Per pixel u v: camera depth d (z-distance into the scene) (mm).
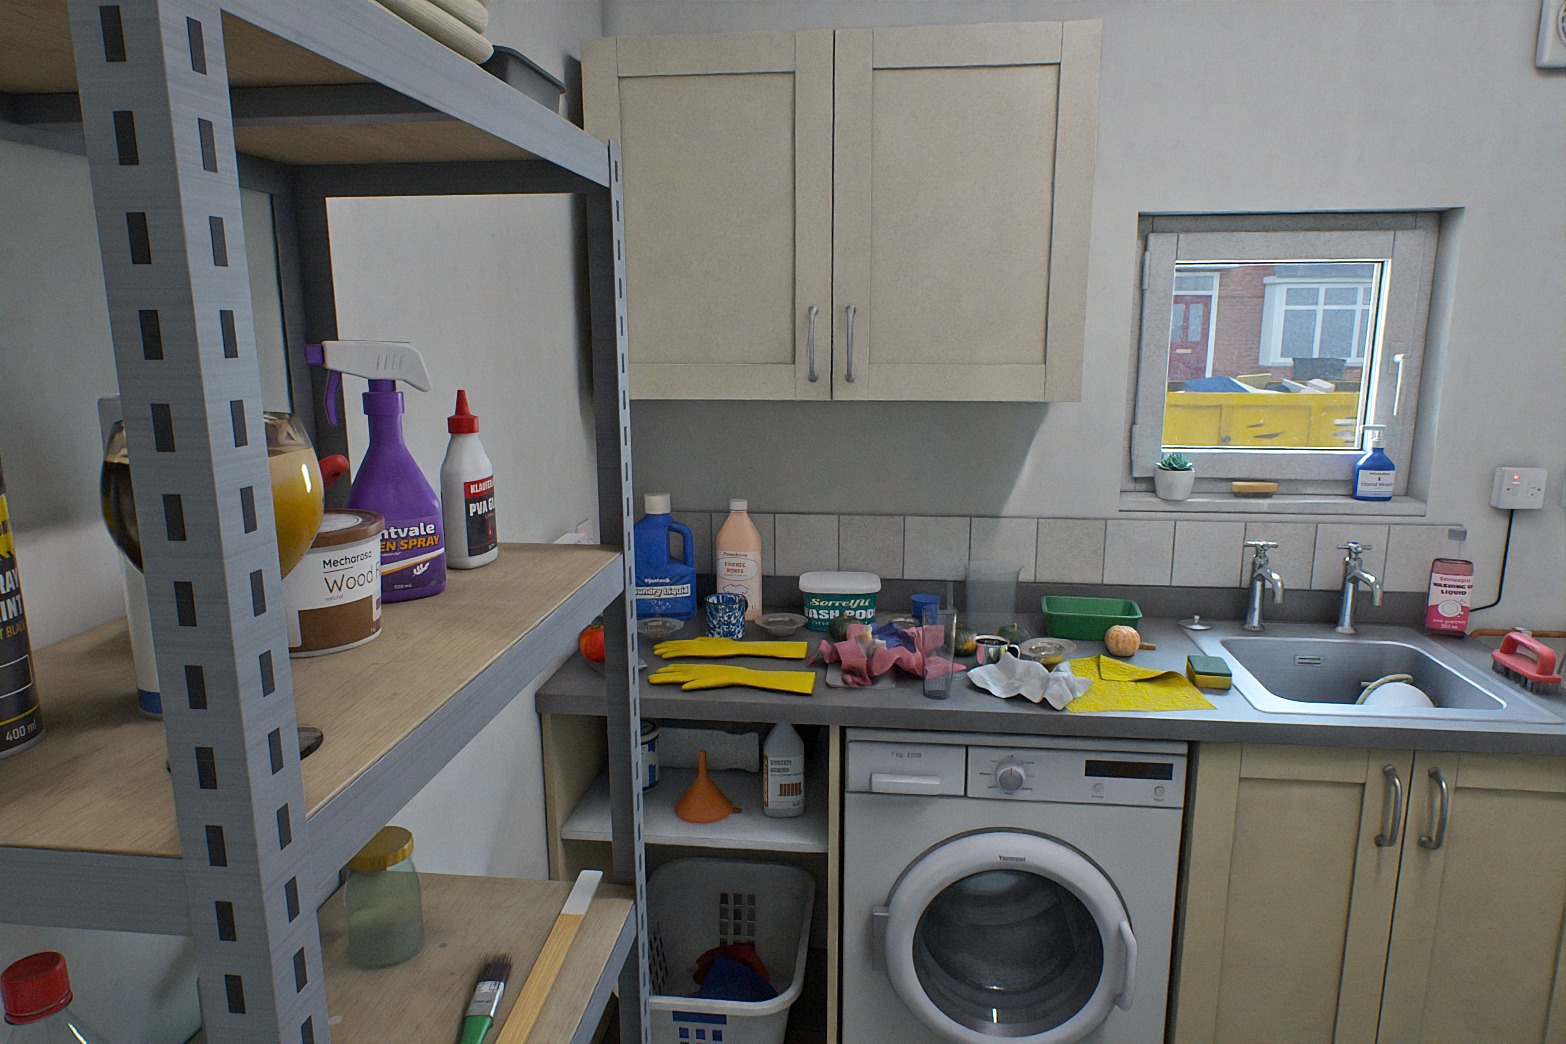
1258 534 2206
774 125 1870
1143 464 2275
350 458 1185
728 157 1891
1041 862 1758
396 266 1284
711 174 1900
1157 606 2256
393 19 559
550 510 1880
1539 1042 1757
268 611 453
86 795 515
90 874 465
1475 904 1721
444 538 979
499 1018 948
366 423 1219
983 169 1844
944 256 1882
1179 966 1805
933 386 1925
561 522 1943
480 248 1542
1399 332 2158
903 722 1743
